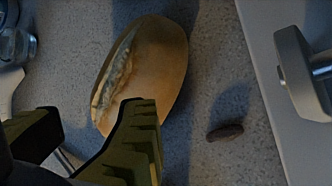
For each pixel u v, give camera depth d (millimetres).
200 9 242
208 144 234
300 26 176
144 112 122
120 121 120
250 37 194
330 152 165
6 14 399
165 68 208
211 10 236
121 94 214
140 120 113
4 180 56
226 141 216
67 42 347
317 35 171
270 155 205
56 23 362
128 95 212
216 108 230
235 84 222
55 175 68
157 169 100
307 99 87
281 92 181
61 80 352
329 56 92
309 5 174
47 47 372
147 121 111
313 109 89
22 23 410
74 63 338
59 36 357
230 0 226
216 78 231
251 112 214
